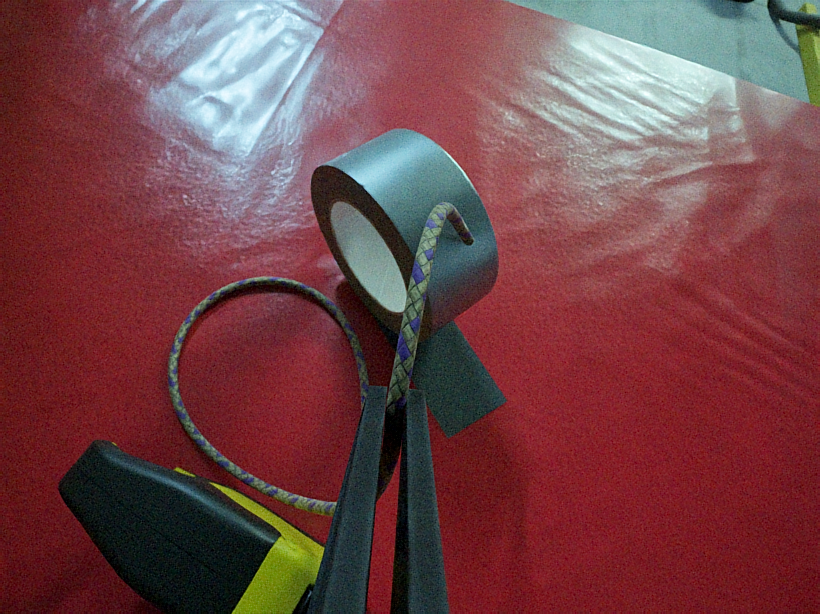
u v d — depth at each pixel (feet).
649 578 0.742
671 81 1.284
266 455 0.753
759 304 0.998
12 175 0.912
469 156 1.074
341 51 1.172
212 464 0.737
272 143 1.022
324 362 0.829
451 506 0.754
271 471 0.743
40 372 0.763
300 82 1.110
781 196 1.147
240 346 0.823
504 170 1.069
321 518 0.724
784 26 5.761
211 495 0.476
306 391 0.804
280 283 0.869
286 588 0.455
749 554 0.775
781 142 1.234
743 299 0.998
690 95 1.269
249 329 0.838
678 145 1.177
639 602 0.725
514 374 0.862
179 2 1.181
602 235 1.024
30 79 1.019
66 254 0.856
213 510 0.463
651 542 0.766
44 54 1.055
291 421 0.780
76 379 0.766
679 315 0.961
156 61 1.085
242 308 0.853
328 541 0.324
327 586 0.170
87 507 0.466
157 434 0.746
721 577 0.755
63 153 0.948
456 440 0.799
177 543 0.447
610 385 0.876
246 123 1.037
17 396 0.743
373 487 0.236
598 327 0.925
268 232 0.927
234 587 0.439
